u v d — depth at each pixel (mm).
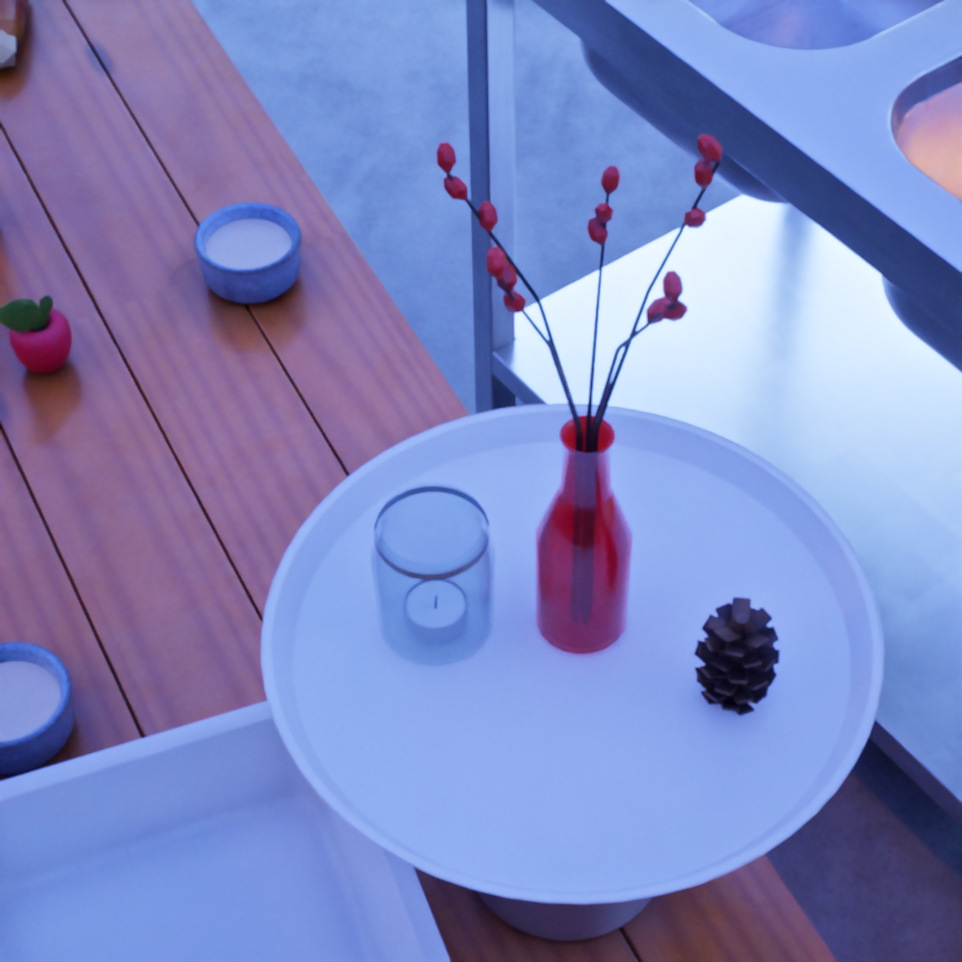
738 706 1223
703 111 1970
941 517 2416
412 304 2948
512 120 2361
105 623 1596
